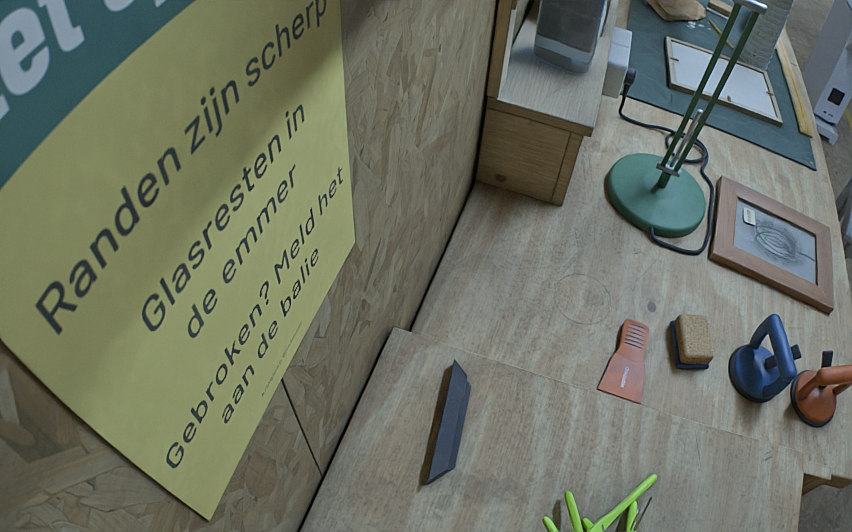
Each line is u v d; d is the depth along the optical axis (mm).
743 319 750
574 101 754
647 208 834
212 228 219
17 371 132
